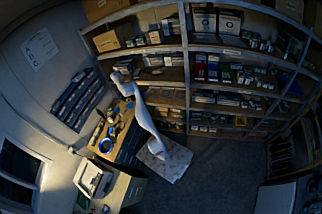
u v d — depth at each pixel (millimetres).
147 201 1247
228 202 981
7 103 207
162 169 826
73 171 816
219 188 1177
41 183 393
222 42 631
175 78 1012
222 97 1136
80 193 743
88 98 955
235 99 1080
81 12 677
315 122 410
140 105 658
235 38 652
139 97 670
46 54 506
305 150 502
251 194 918
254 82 797
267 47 507
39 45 410
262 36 658
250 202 834
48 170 519
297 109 626
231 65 943
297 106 636
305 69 317
